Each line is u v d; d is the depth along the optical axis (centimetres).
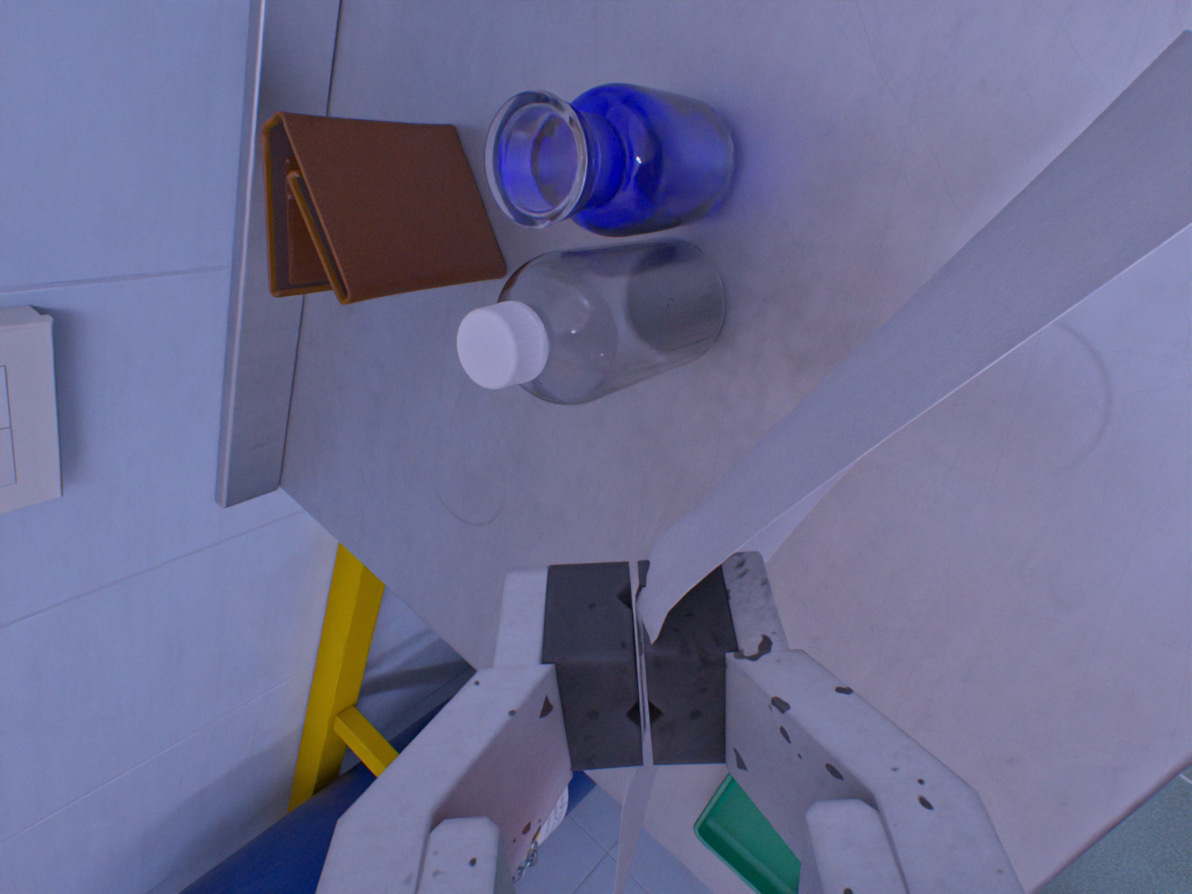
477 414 48.1
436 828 6.3
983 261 8.1
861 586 35.9
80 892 76.7
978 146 28.5
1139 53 25.3
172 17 40.4
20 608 53.1
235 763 85.7
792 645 39.0
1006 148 28.0
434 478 52.2
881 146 30.5
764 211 33.9
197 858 90.9
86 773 67.7
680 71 34.5
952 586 33.4
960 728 34.9
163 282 48.0
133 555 58.2
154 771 75.1
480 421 48.1
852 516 35.3
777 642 7.8
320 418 58.3
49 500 50.3
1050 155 27.3
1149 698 30.1
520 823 7.8
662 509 41.5
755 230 34.4
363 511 58.2
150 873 84.7
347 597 79.0
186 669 70.3
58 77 38.1
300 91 46.5
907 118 29.7
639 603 8.5
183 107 43.3
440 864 6.0
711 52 33.4
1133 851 118.9
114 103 40.5
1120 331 27.5
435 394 49.9
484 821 6.3
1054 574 30.9
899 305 31.6
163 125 43.0
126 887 82.6
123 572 58.4
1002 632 32.7
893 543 34.5
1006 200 28.5
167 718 72.1
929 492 32.9
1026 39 26.9
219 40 42.8
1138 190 5.9
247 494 61.8
